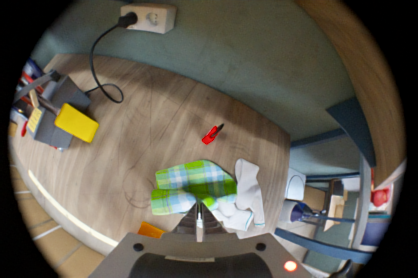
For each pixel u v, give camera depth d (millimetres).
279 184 377
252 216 303
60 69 150
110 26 136
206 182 282
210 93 355
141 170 244
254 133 380
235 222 285
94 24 103
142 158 250
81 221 141
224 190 272
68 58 166
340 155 404
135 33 183
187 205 145
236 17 130
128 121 254
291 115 352
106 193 198
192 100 327
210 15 137
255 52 200
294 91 255
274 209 348
